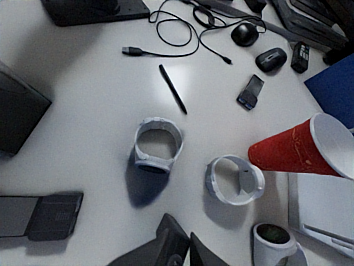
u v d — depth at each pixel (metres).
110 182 0.159
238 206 0.193
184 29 0.321
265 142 0.201
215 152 0.216
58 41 0.211
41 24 0.214
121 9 0.268
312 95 0.377
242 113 0.269
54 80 0.186
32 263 0.119
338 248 0.194
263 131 0.266
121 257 0.059
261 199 0.208
